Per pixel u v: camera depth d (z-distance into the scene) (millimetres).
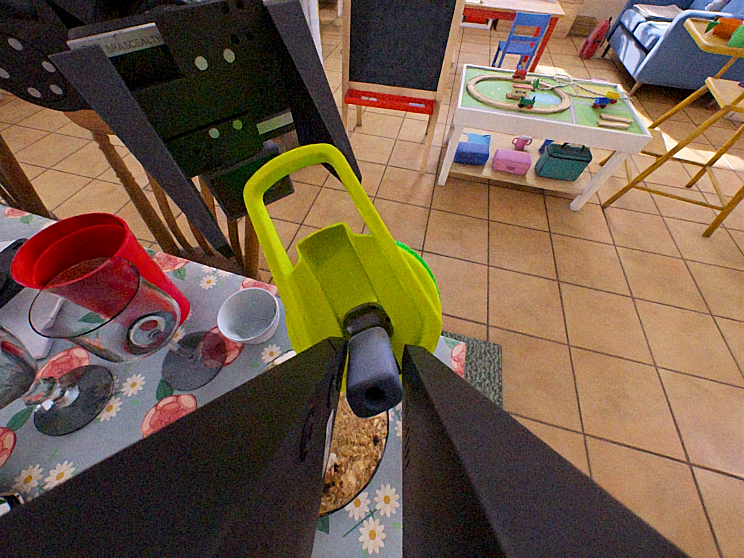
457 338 1145
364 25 1359
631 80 2798
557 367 1112
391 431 304
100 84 115
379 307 123
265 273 1327
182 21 126
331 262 117
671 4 2700
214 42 137
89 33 123
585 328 1214
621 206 1686
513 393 1050
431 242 1473
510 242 1490
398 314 113
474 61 2964
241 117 166
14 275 234
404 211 1603
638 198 1735
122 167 629
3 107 2125
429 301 107
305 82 146
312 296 112
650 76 2366
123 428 298
